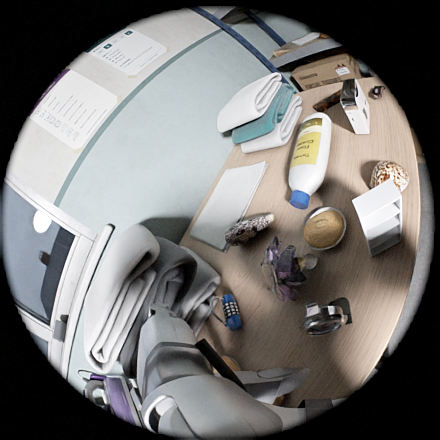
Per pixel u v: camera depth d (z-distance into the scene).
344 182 0.286
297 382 0.112
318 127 0.313
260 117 0.438
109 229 0.498
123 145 0.508
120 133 0.496
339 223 0.249
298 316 0.244
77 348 0.455
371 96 0.284
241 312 0.322
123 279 0.280
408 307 0.507
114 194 0.517
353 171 0.278
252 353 0.259
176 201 0.625
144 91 0.506
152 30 0.441
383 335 0.133
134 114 0.507
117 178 0.515
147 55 0.470
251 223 0.368
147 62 0.479
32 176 0.355
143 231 0.395
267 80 0.408
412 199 0.168
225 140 0.693
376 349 0.129
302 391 0.165
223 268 0.416
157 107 0.542
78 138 0.424
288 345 0.227
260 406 0.051
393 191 0.125
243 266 0.377
